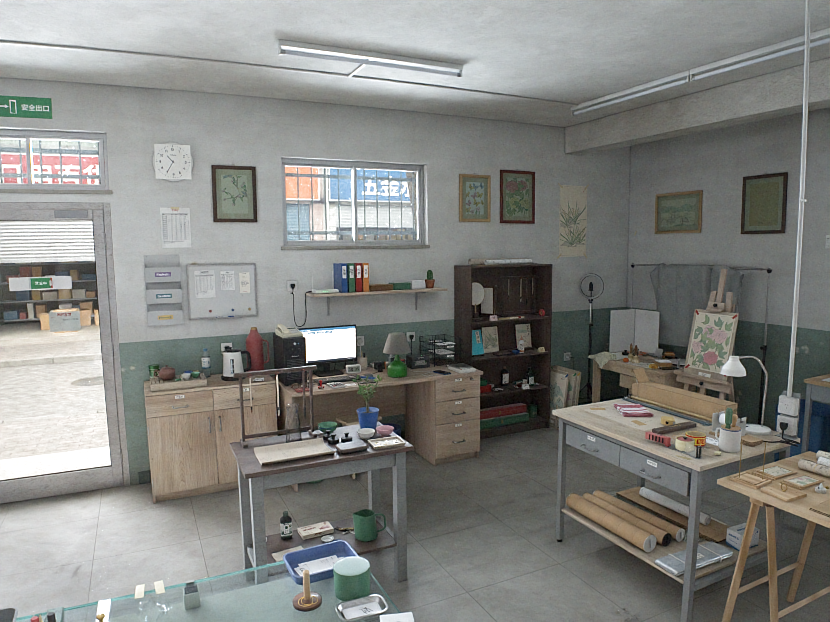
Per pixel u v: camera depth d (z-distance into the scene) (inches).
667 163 225.75
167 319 168.92
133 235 164.49
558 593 115.82
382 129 193.89
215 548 134.68
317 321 191.04
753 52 133.36
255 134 176.29
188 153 167.30
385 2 108.13
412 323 206.17
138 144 162.52
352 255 193.94
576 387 222.70
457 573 123.88
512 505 156.66
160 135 164.77
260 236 180.20
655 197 231.19
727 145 201.65
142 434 170.90
